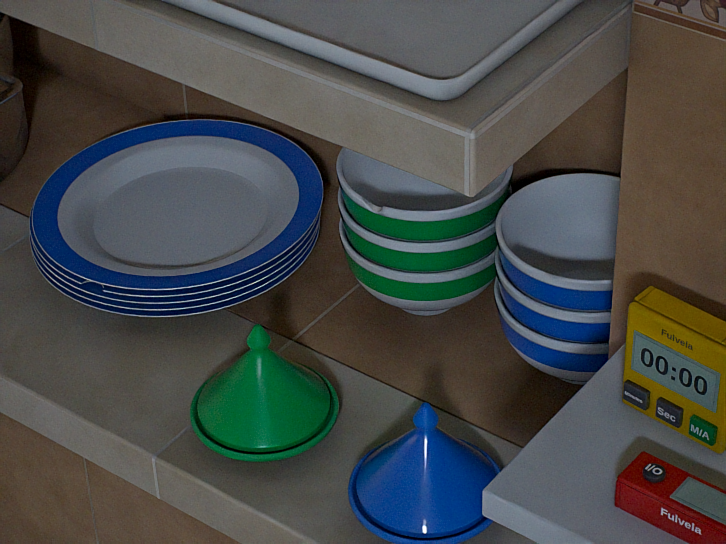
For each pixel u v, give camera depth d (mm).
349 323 1314
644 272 1058
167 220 1372
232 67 955
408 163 909
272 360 1183
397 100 895
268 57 934
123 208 1388
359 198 1232
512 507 967
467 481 1123
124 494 1565
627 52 980
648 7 958
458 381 1259
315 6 967
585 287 1154
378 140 914
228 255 1331
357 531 1148
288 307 1331
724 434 981
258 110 960
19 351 1299
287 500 1171
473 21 949
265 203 1381
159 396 1256
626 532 947
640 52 977
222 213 1375
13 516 1715
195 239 1350
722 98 960
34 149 1508
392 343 1294
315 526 1152
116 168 1414
